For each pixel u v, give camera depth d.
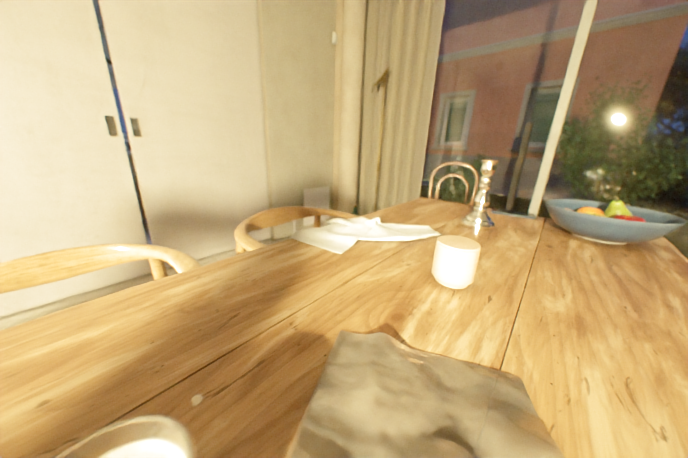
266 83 2.207
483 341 0.341
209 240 2.206
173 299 0.412
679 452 0.219
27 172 1.368
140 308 0.388
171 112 1.793
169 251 0.728
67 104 1.421
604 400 0.263
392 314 0.391
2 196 1.323
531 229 0.832
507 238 0.741
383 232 0.728
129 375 0.277
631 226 0.635
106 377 0.274
